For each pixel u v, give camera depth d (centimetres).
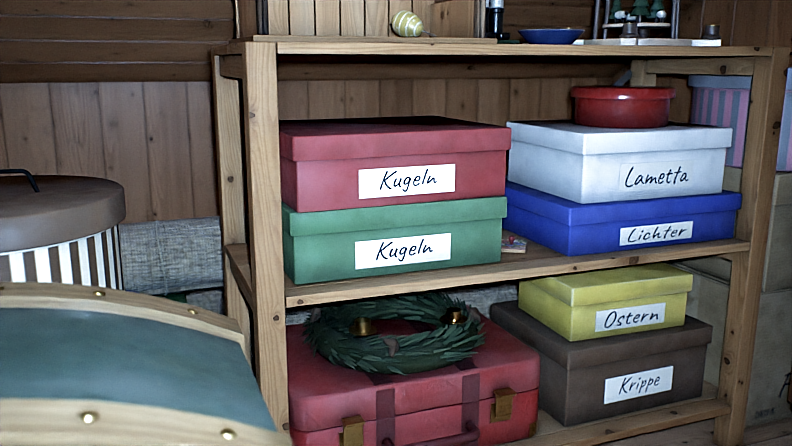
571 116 239.0
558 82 234.4
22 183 102.0
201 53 180.9
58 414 42.2
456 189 110.5
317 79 204.6
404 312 136.5
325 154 100.3
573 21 201.5
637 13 124.8
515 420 122.6
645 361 132.6
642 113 125.5
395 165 105.5
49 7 153.4
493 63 215.9
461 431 118.8
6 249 80.5
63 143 184.3
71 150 185.4
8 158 180.4
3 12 152.1
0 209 84.2
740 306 132.7
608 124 127.1
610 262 118.4
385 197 106.0
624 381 131.5
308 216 102.2
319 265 104.9
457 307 121.7
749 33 187.7
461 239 112.8
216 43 178.0
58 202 88.3
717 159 128.4
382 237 107.7
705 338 136.6
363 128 110.0
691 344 135.5
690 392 138.9
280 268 97.5
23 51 166.1
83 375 50.2
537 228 127.7
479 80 223.8
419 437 116.1
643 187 123.9
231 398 54.7
